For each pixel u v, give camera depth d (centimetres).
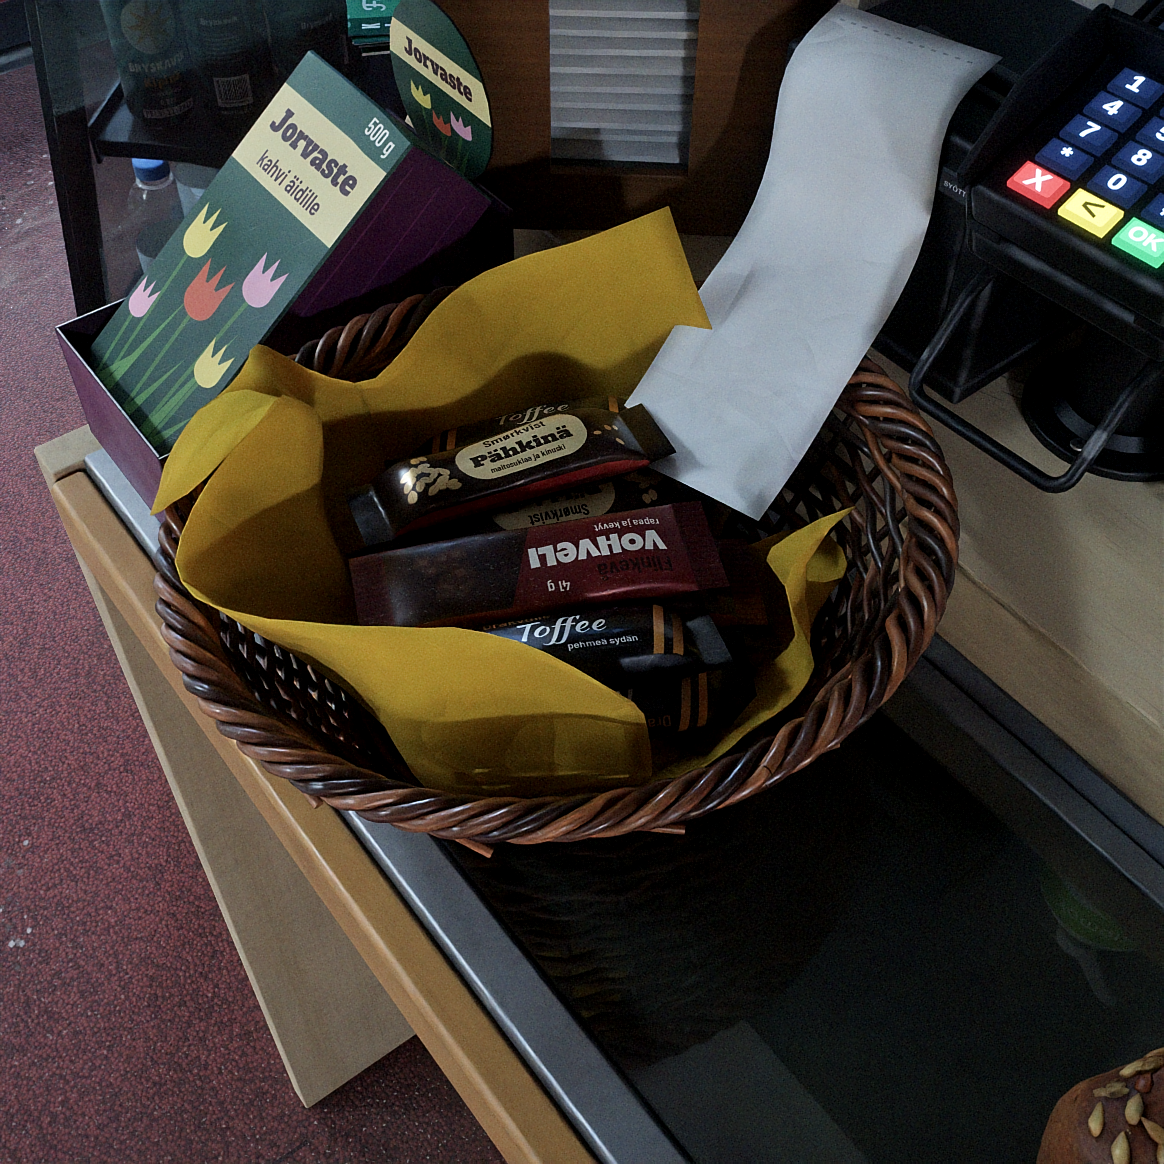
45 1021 138.3
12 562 177.2
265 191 61.0
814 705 46.8
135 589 63.3
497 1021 50.6
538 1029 49.5
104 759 158.2
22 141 238.7
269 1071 135.3
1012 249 49.8
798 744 45.0
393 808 43.4
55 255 218.2
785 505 60.2
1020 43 58.3
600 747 48.3
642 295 58.7
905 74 55.1
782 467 55.9
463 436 58.0
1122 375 57.1
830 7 61.7
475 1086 49.2
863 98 55.8
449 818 43.1
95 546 65.2
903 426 54.9
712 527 61.3
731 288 59.6
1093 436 49.7
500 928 52.1
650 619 49.9
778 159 59.6
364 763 53.1
